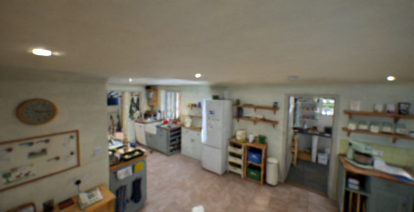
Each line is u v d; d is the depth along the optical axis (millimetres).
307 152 4546
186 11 340
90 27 438
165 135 4540
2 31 480
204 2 304
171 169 3765
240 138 3518
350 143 2440
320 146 4581
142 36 505
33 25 430
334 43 545
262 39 516
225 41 543
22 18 388
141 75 1925
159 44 592
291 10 329
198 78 2265
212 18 371
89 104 1838
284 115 3207
